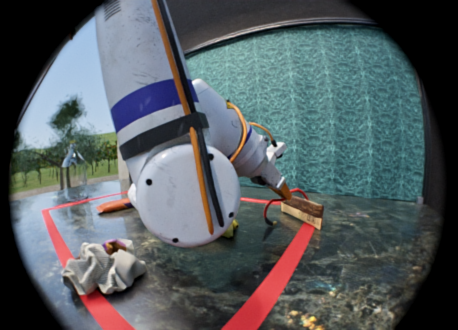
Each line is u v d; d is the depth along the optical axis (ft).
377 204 1.935
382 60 1.753
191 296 0.752
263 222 1.657
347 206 1.967
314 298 0.686
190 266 1.000
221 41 3.043
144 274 0.885
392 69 1.710
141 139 0.501
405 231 1.106
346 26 1.899
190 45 3.710
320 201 2.243
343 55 2.097
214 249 1.202
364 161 2.270
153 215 0.523
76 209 1.903
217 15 3.210
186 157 0.533
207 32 3.423
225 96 3.287
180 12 3.714
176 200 0.541
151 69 0.479
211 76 3.389
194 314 0.640
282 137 2.901
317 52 2.311
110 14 0.384
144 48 0.455
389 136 1.995
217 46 3.202
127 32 0.420
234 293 0.779
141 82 0.478
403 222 1.285
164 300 0.708
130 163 0.571
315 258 1.017
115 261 0.745
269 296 0.742
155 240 1.302
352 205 1.989
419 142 1.707
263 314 0.634
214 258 1.092
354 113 2.245
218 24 3.249
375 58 1.808
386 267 0.758
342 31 1.971
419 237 0.940
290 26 2.333
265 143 1.241
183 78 0.477
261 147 1.222
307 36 2.314
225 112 1.066
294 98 2.653
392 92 1.823
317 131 2.604
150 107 0.502
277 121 2.909
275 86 2.809
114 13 0.384
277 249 1.173
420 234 0.977
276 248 1.187
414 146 1.781
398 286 0.573
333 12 2.027
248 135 1.154
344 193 2.509
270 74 2.804
